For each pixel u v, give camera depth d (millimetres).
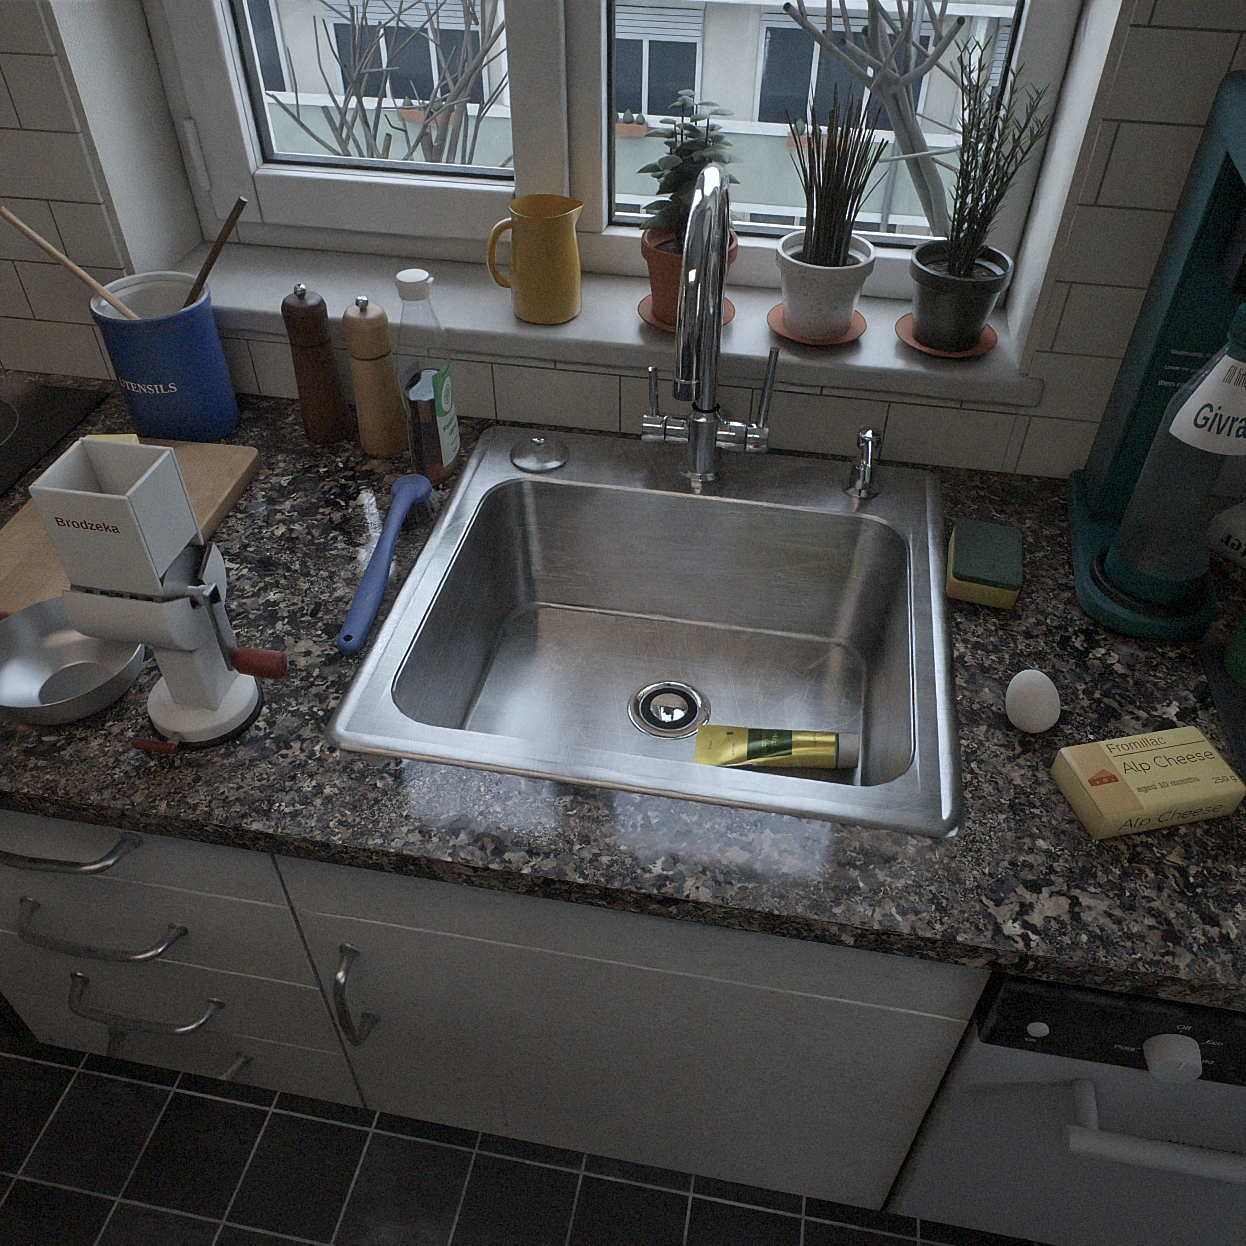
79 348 1296
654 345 1147
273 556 1061
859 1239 770
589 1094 1114
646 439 1144
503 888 804
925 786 846
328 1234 769
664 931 877
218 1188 792
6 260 1230
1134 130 932
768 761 1064
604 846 803
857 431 1181
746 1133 1109
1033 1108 941
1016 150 1105
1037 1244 768
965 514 1124
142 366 1129
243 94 1212
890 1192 1173
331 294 1234
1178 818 810
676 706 1141
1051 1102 928
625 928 885
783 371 1135
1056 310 1051
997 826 820
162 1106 837
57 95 1087
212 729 865
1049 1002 817
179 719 862
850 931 760
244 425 1244
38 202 1173
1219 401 846
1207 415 853
